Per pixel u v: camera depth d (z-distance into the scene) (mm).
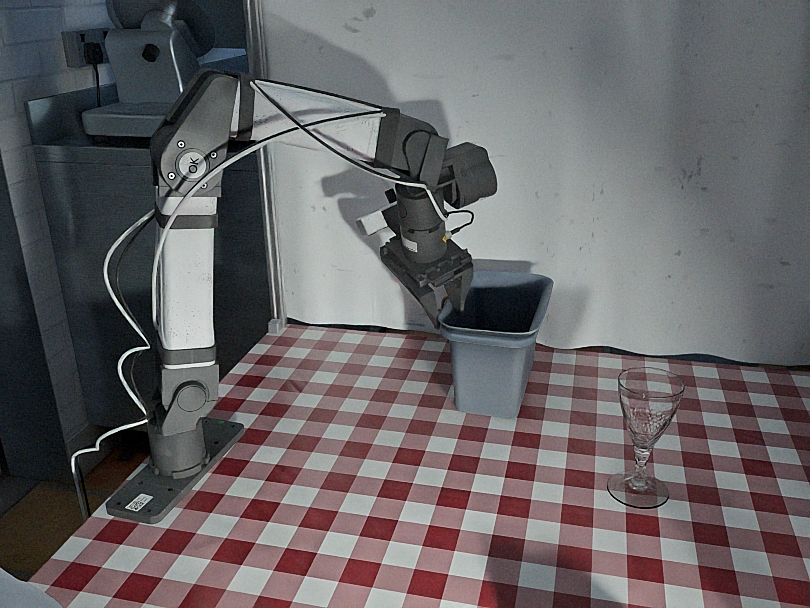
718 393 1080
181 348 846
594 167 1113
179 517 847
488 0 1068
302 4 1127
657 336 1180
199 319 848
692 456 940
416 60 1111
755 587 738
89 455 2120
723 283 1140
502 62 1094
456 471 918
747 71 1020
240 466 934
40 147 1810
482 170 924
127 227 1836
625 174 1111
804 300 1114
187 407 861
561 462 932
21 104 1774
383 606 722
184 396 855
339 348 1230
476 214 1185
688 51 1023
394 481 902
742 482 890
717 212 1104
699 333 1182
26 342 1918
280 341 1257
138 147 1763
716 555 779
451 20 1082
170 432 863
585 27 1038
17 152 1774
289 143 822
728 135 1059
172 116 799
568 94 1072
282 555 789
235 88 756
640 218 1120
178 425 864
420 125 862
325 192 1234
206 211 801
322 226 1255
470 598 730
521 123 1119
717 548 788
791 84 1005
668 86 1040
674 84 1039
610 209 1139
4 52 1711
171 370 846
